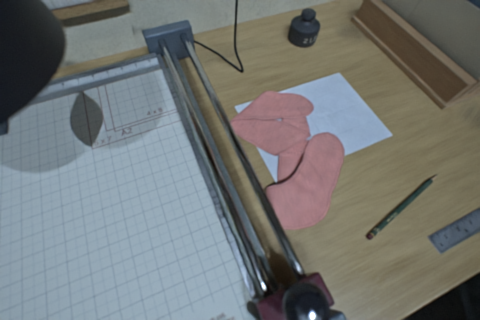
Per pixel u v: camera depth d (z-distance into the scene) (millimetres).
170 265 296
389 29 509
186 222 321
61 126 388
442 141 428
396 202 372
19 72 128
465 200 376
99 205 329
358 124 441
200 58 512
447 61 437
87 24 444
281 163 395
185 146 376
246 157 330
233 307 277
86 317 269
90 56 496
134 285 285
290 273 322
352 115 450
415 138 430
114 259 298
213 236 314
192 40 471
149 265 295
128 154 367
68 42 456
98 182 345
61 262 294
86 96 418
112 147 372
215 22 546
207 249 306
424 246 342
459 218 363
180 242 309
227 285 287
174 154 369
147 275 290
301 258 331
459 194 381
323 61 517
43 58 139
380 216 361
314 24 510
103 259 297
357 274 323
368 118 448
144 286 285
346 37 558
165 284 286
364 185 385
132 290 282
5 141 372
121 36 487
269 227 350
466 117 455
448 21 427
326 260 331
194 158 367
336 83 487
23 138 376
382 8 511
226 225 313
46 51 141
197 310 275
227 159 401
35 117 395
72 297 277
